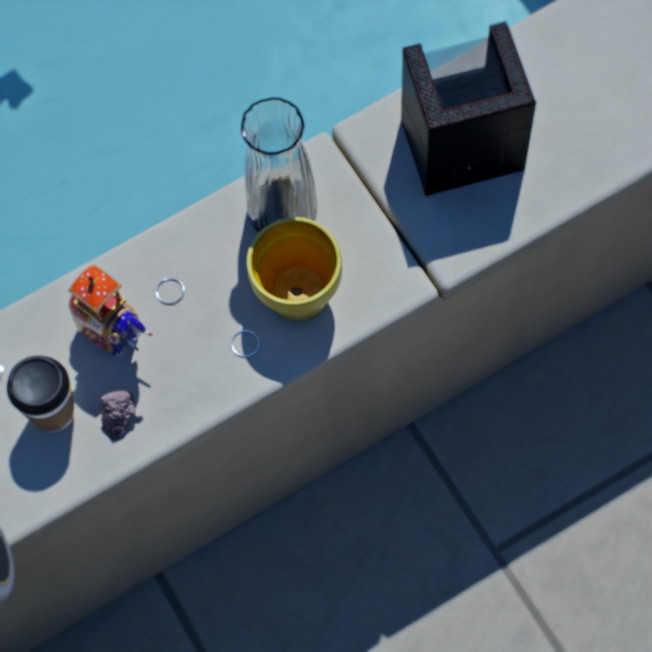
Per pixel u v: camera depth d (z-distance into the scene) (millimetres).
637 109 1995
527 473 2377
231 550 2350
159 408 1879
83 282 1784
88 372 1897
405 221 1952
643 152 1974
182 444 1867
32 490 1849
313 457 2281
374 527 2355
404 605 2313
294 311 1832
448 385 2348
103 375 1895
